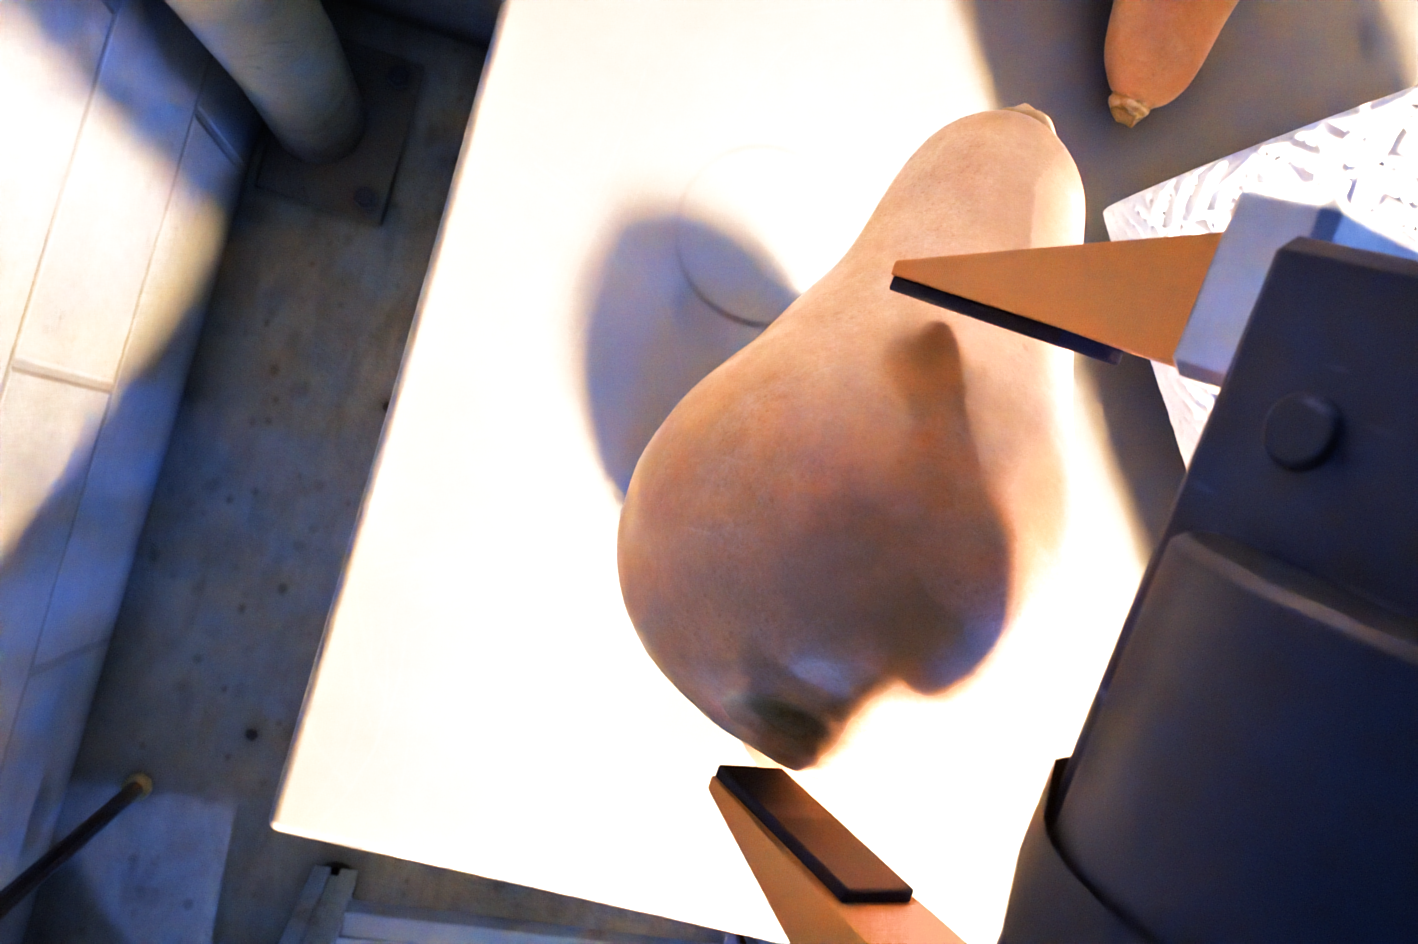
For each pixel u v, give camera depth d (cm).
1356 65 47.1
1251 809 8.8
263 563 127.1
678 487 17.8
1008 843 44.8
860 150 44.1
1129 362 45.6
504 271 42.1
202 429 126.3
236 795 126.6
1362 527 10.4
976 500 16.8
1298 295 11.1
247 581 126.9
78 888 124.2
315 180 127.2
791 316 19.8
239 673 126.7
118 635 124.9
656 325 42.9
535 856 42.1
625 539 18.7
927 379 17.8
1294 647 8.7
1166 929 9.1
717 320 43.2
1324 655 8.6
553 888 42.3
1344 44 47.0
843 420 17.1
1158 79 43.1
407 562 41.5
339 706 41.2
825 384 17.6
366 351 128.8
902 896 17.5
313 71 100.3
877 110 44.2
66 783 123.3
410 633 41.5
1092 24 45.4
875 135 44.1
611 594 42.6
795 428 17.1
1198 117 46.1
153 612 125.4
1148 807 9.4
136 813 125.1
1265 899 8.7
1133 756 9.7
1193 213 36.2
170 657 125.7
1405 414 10.2
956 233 20.4
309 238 128.0
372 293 128.9
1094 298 15.1
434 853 41.6
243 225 127.0
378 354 129.0
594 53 42.6
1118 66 43.5
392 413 41.5
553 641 42.3
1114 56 43.5
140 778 124.0
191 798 125.9
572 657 42.4
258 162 127.3
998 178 21.3
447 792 41.7
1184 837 9.1
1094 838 9.9
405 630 41.5
